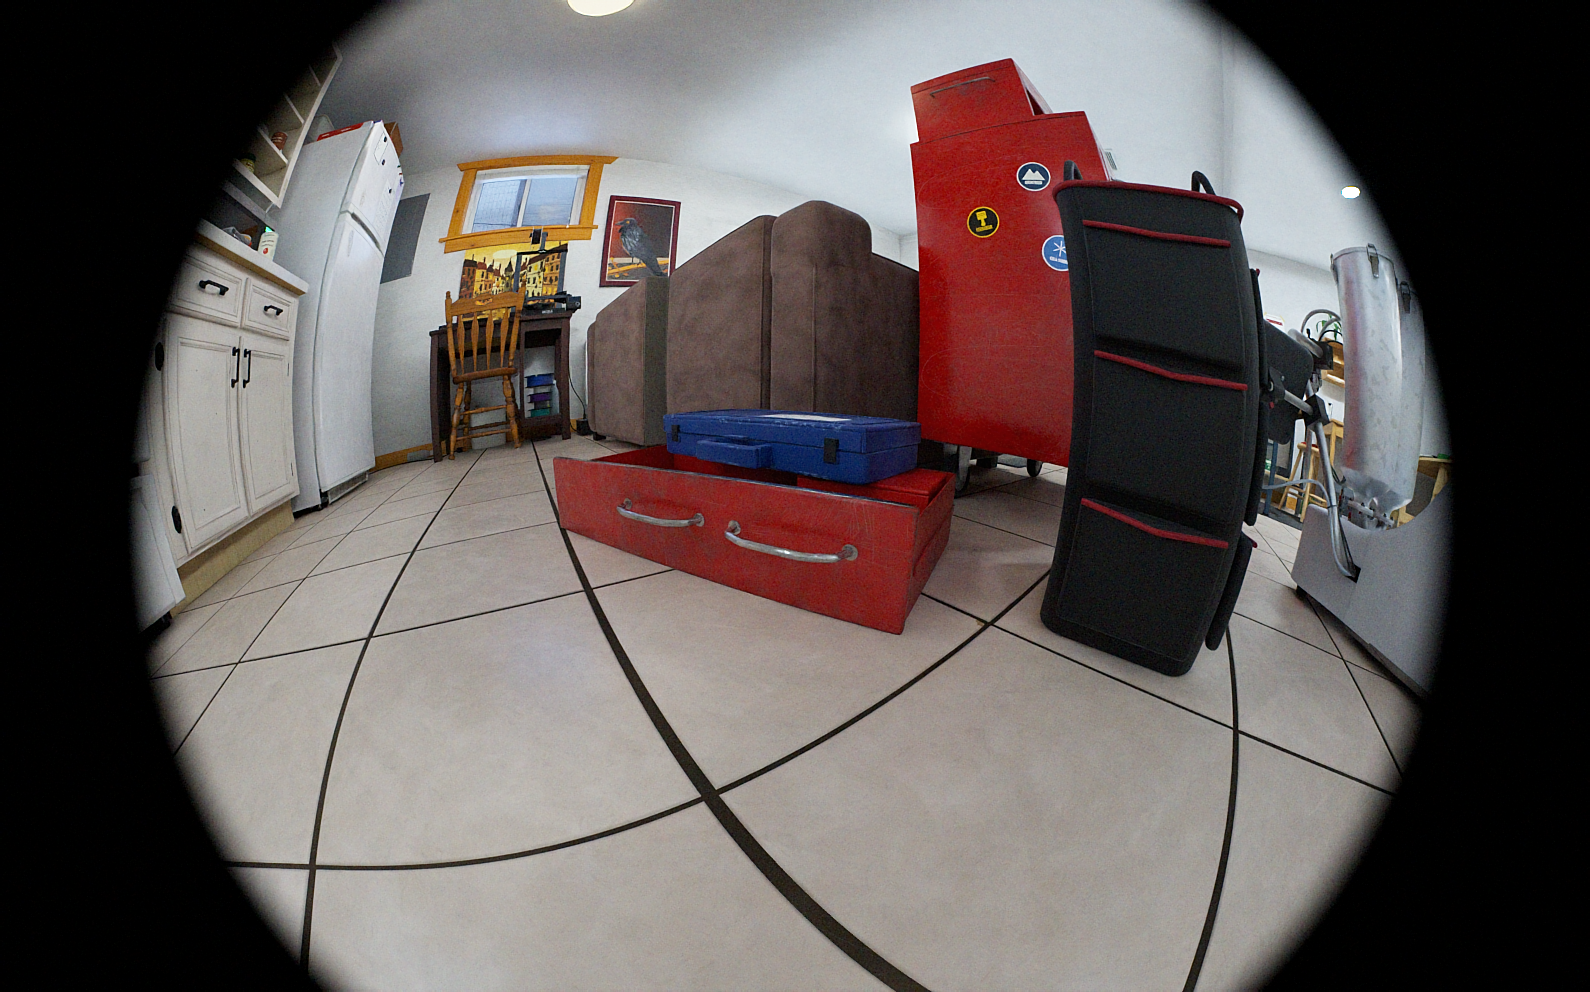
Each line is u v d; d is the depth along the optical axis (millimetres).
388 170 509
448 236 1435
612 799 185
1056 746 214
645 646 345
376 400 1490
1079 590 305
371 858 60
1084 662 300
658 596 436
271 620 174
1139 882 84
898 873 146
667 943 101
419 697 213
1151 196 154
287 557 354
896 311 787
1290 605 265
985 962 80
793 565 409
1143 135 751
